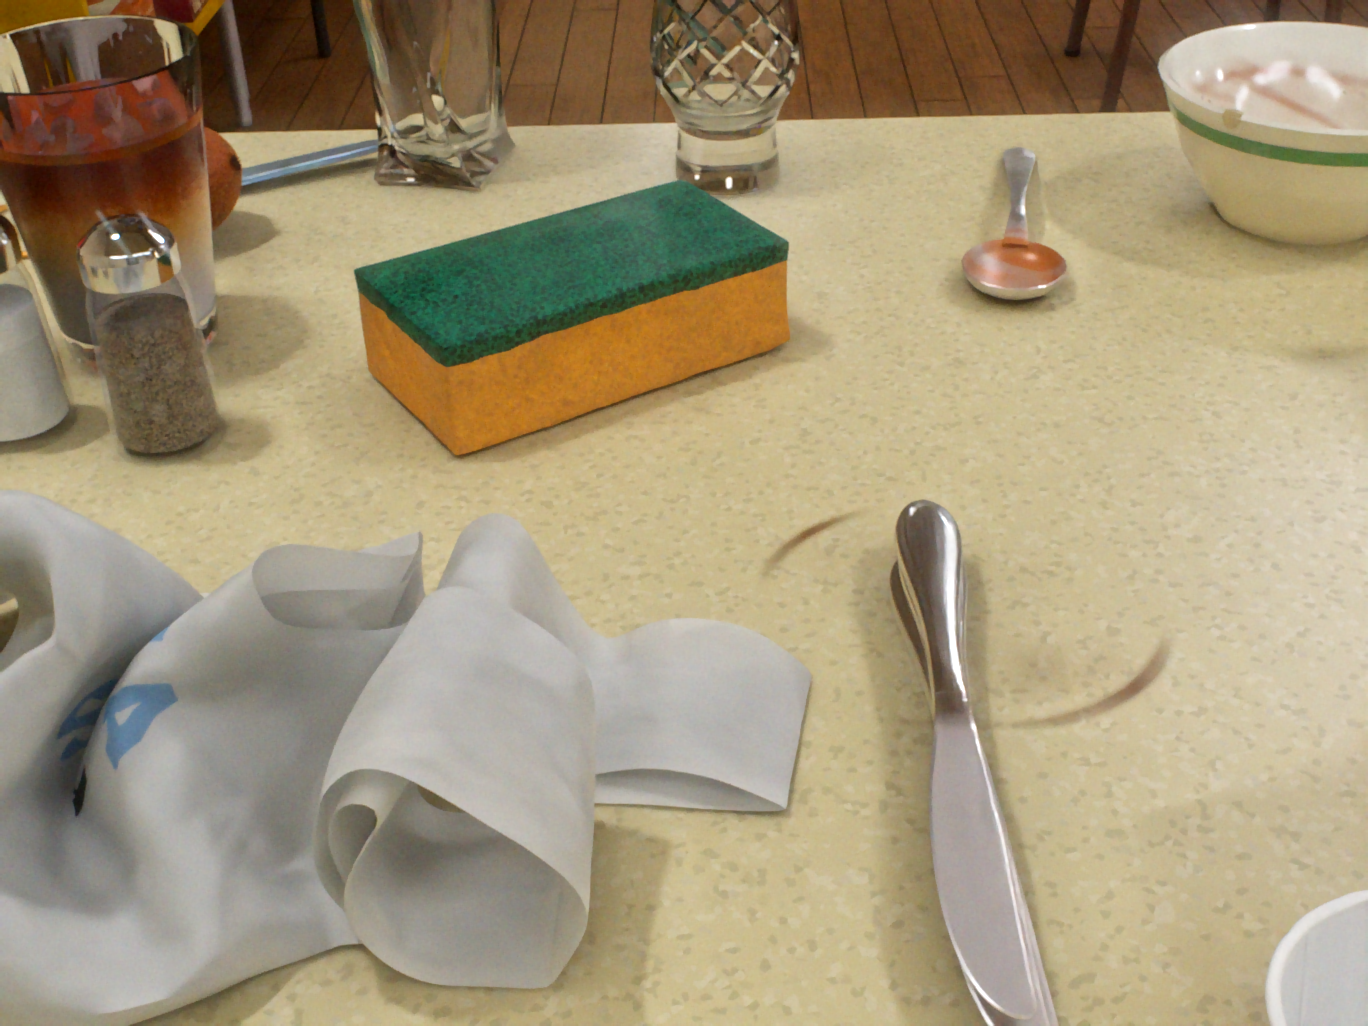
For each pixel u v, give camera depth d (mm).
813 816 443
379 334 624
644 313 613
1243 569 528
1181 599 516
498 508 569
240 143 856
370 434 612
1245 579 524
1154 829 435
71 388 647
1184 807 441
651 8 3979
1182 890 417
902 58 3639
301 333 680
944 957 402
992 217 755
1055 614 512
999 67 3571
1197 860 426
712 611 518
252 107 3495
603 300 598
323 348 669
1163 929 407
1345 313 669
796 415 615
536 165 821
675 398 628
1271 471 575
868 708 478
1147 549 539
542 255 627
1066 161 806
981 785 425
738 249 627
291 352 666
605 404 620
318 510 571
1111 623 507
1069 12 3867
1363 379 625
